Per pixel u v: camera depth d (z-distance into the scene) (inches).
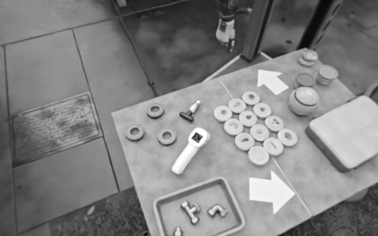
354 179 31.36
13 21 97.06
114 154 66.93
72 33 93.66
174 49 89.58
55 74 82.31
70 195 60.80
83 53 87.89
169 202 29.41
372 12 103.29
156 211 27.73
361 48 91.15
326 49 90.61
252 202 29.64
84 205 59.56
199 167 31.96
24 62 85.12
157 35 93.63
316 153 33.25
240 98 38.15
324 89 39.34
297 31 95.97
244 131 34.97
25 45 89.74
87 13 100.43
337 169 31.79
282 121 35.28
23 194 60.78
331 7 47.02
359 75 83.81
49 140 68.88
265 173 31.64
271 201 29.69
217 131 34.91
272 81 40.06
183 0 106.28
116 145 68.40
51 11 100.85
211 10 102.61
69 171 64.13
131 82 80.85
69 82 80.50
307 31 53.38
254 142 34.04
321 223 57.59
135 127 34.37
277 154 32.43
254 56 72.15
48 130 70.72
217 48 90.16
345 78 82.98
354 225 57.96
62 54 87.47
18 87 78.92
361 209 59.44
